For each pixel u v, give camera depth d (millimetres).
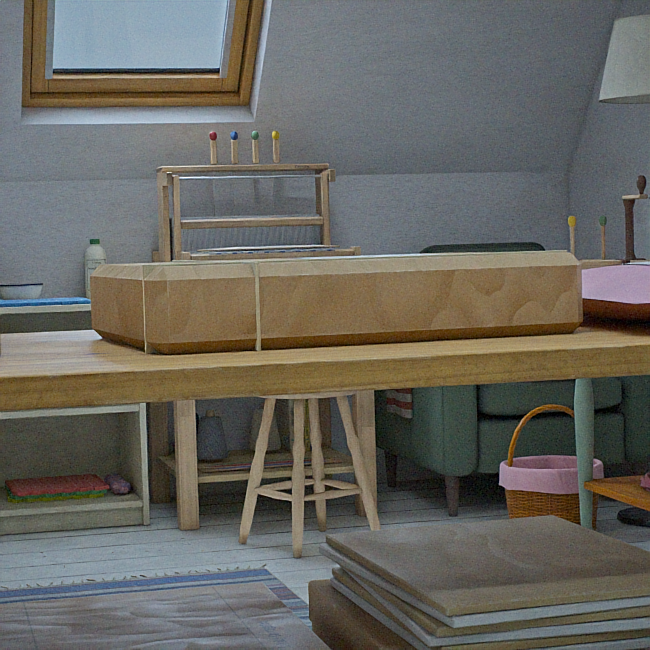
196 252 5138
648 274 1124
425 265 1046
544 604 1041
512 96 5567
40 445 5377
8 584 4186
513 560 1157
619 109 5431
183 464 4874
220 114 5400
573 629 1048
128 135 5320
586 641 1053
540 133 5711
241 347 1010
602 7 5389
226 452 5208
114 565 4392
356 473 4560
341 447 5686
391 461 5589
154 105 5371
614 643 1055
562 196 5862
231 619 1178
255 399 5596
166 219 5169
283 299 1012
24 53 5122
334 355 953
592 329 1124
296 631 1137
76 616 1202
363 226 5670
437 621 1040
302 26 5176
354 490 4540
